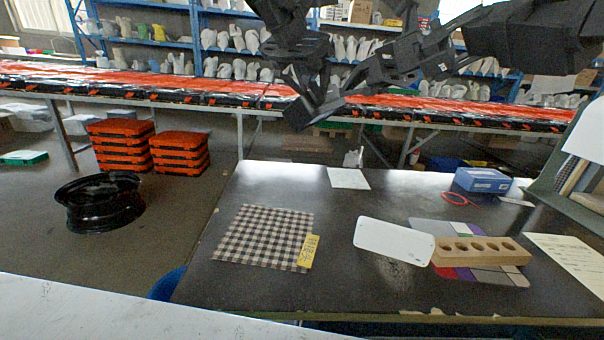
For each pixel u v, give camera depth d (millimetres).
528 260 534
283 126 4285
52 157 2493
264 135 3737
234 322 347
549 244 620
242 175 813
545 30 223
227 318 351
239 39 4123
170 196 2050
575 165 1033
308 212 655
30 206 1780
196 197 2070
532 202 819
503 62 279
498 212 741
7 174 2136
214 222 584
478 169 900
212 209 1938
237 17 4474
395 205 726
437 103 2935
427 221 662
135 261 1422
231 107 1979
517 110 3007
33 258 1380
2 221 1619
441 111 2383
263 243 533
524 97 4778
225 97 2084
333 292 439
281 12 338
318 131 3904
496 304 446
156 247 1532
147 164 2356
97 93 1974
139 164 2300
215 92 2278
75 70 2770
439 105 2783
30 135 2954
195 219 1809
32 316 331
